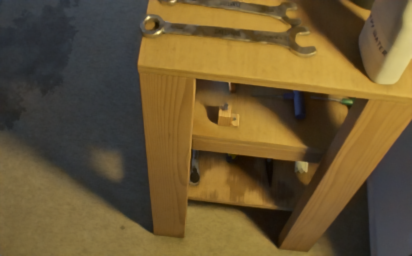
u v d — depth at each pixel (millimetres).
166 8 770
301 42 742
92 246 1348
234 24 756
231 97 990
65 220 1382
